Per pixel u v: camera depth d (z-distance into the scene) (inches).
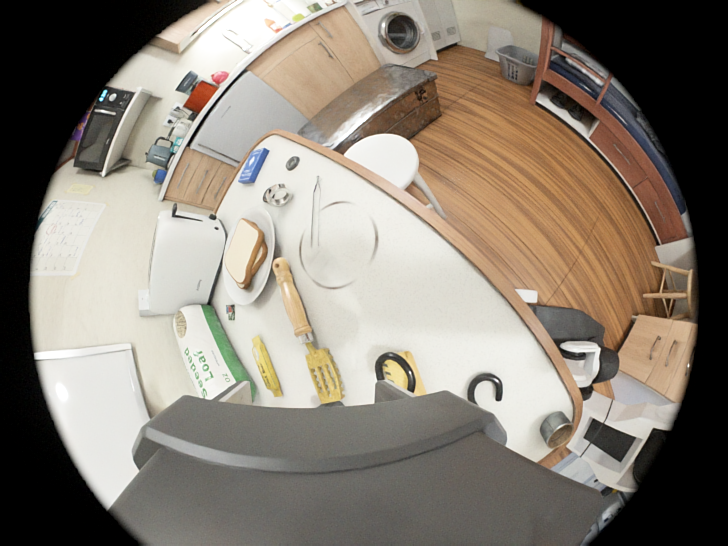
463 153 30.96
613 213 14.46
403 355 8.42
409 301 8.78
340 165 10.10
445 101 30.31
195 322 13.00
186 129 18.26
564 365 5.30
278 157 12.55
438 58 27.09
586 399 6.57
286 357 12.08
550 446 4.41
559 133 17.96
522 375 6.53
